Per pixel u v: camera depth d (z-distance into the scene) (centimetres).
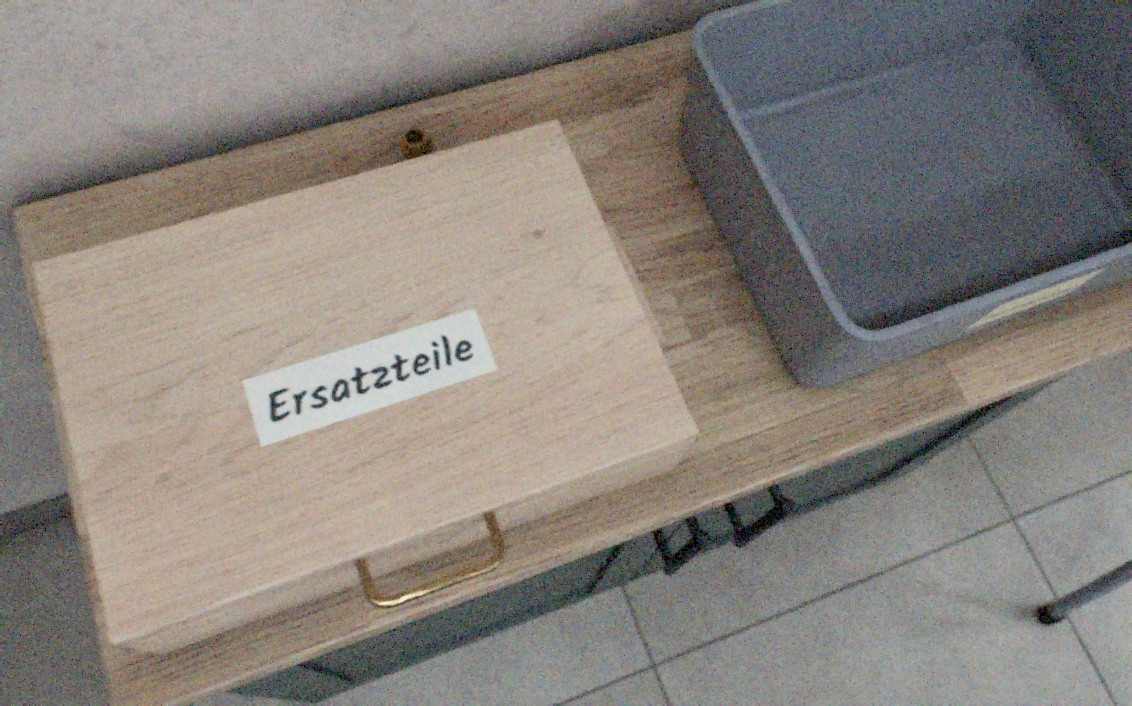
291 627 60.2
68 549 130.1
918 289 72.5
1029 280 59.3
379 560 57.3
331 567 54.3
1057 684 132.8
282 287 59.9
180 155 73.6
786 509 72.9
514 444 57.1
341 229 61.8
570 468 56.8
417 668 127.5
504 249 62.1
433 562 62.4
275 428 56.4
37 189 71.1
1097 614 137.0
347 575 57.9
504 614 113.5
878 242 73.8
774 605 134.2
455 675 127.5
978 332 71.9
